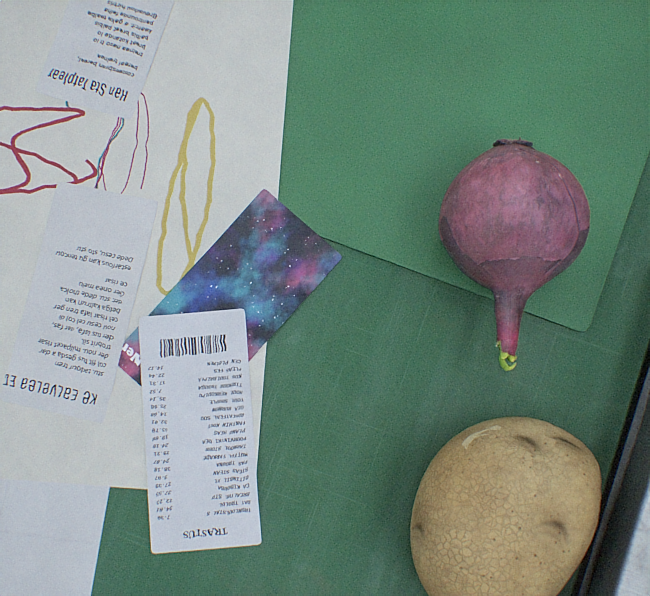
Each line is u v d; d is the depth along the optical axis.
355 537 0.543
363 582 0.539
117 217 0.572
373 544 0.542
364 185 0.573
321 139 0.578
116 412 0.554
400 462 0.549
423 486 0.505
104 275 0.566
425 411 0.554
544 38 0.586
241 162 0.574
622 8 0.589
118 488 0.548
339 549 0.542
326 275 0.566
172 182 0.575
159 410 0.553
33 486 0.549
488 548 0.476
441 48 0.586
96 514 0.546
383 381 0.556
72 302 0.564
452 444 0.506
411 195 0.572
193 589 0.539
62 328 0.562
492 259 0.507
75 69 0.587
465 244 0.510
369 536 0.543
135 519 0.545
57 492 0.548
